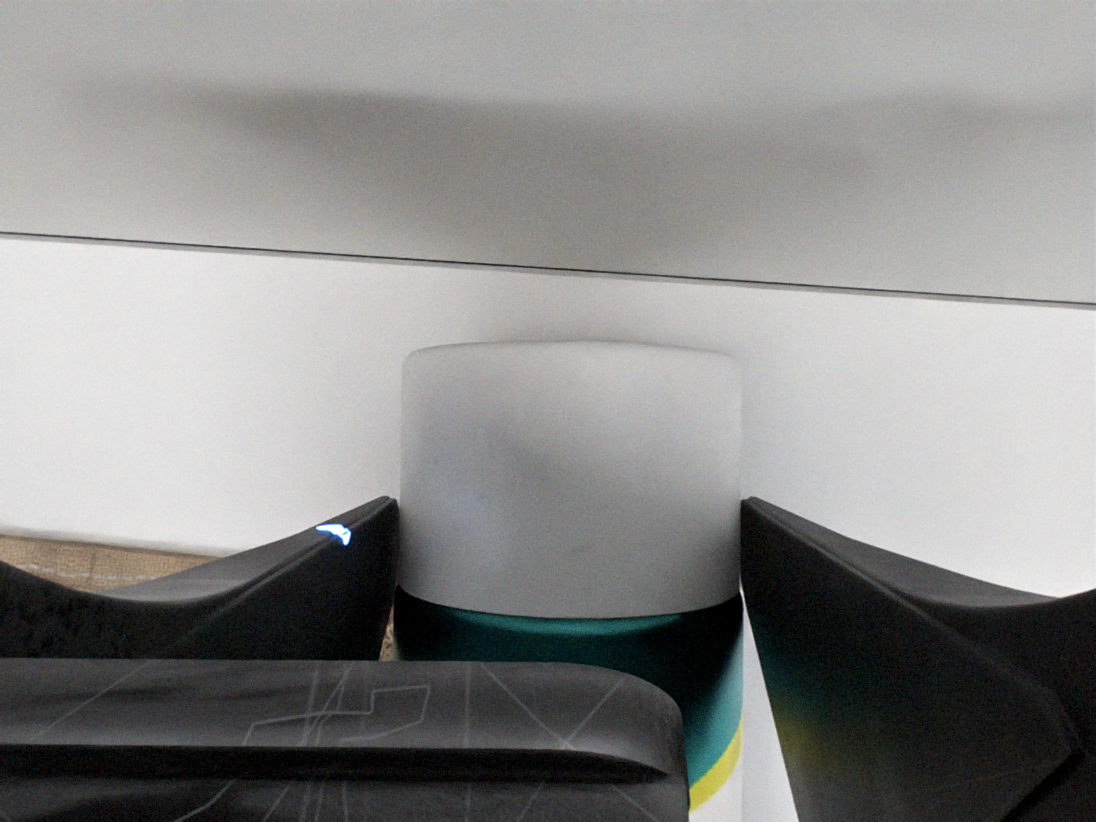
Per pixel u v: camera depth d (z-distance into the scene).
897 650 0.083
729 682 0.130
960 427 0.180
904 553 0.180
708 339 0.180
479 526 0.122
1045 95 0.073
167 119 0.094
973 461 0.180
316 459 0.178
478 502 0.122
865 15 0.060
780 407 0.180
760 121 0.083
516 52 0.071
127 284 0.178
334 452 0.178
